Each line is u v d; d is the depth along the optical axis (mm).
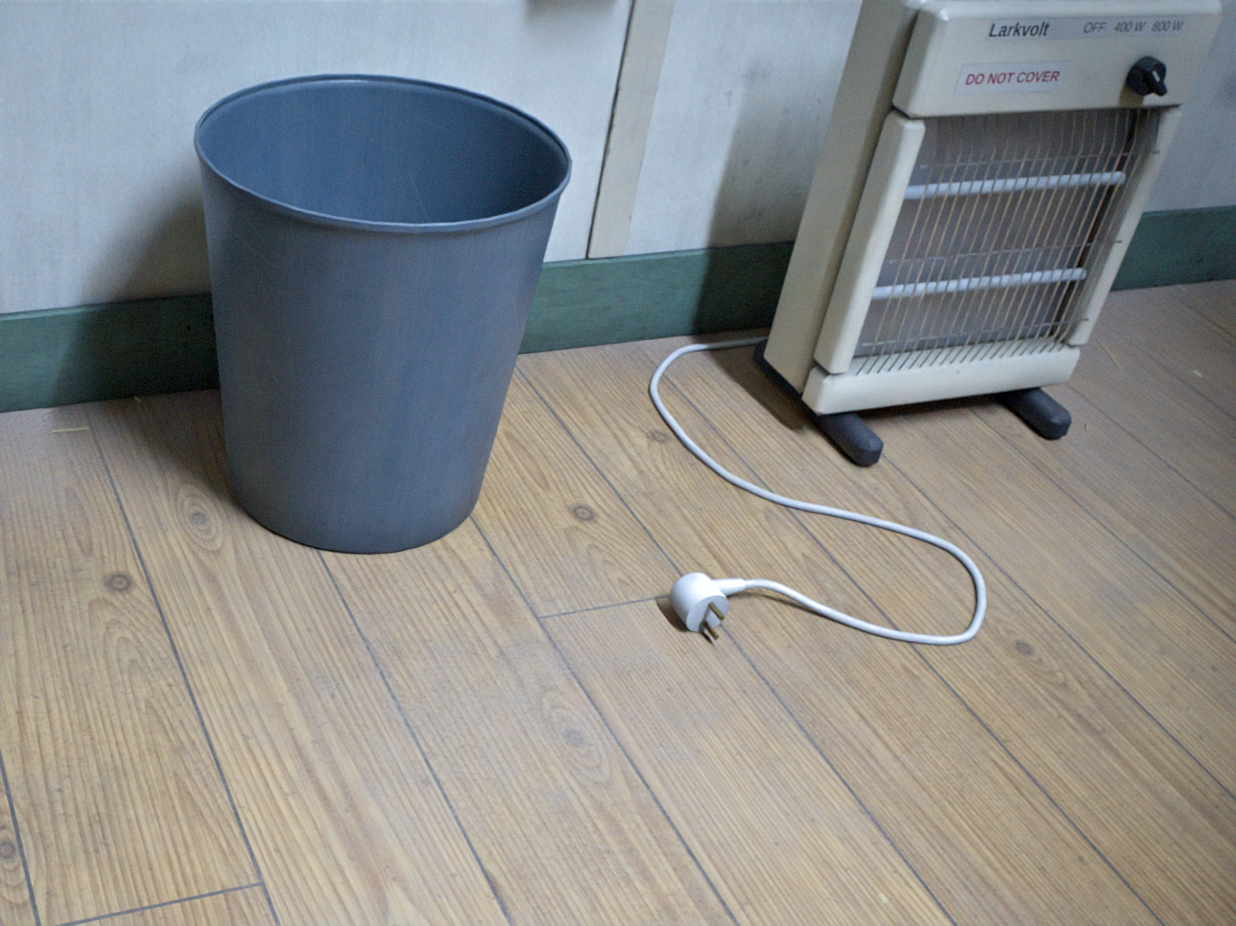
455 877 951
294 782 1004
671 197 1416
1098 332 1604
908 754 1070
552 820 995
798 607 1191
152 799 982
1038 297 1392
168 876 934
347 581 1173
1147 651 1183
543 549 1224
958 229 1304
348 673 1091
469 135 1188
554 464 1321
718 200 1436
